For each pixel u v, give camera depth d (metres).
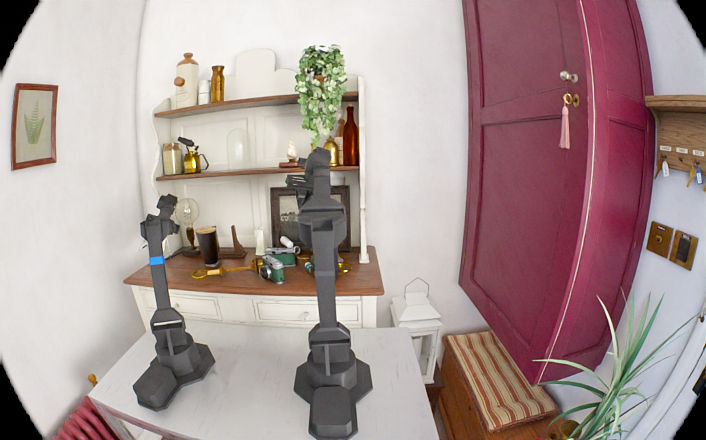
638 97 0.456
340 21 1.057
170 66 1.071
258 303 0.899
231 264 1.057
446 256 1.327
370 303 0.900
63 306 0.651
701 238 0.325
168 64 1.068
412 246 1.311
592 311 0.600
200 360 0.684
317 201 0.629
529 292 0.749
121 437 0.481
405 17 1.055
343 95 0.984
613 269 0.570
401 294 1.372
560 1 0.447
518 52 0.713
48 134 0.578
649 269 0.513
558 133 0.596
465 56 1.100
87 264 0.822
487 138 1.021
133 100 1.080
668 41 0.315
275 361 0.736
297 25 1.056
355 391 0.623
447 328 1.432
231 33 1.051
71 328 0.670
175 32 1.027
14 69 0.314
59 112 0.621
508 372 1.048
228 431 0.477
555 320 0.596
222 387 0.610
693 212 0.355
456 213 1.276
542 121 0.659
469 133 1.172
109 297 0.935
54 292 0.616
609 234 0.544
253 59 1.053
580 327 0.611
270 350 0.783
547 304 0.639
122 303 1.019
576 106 0.500
